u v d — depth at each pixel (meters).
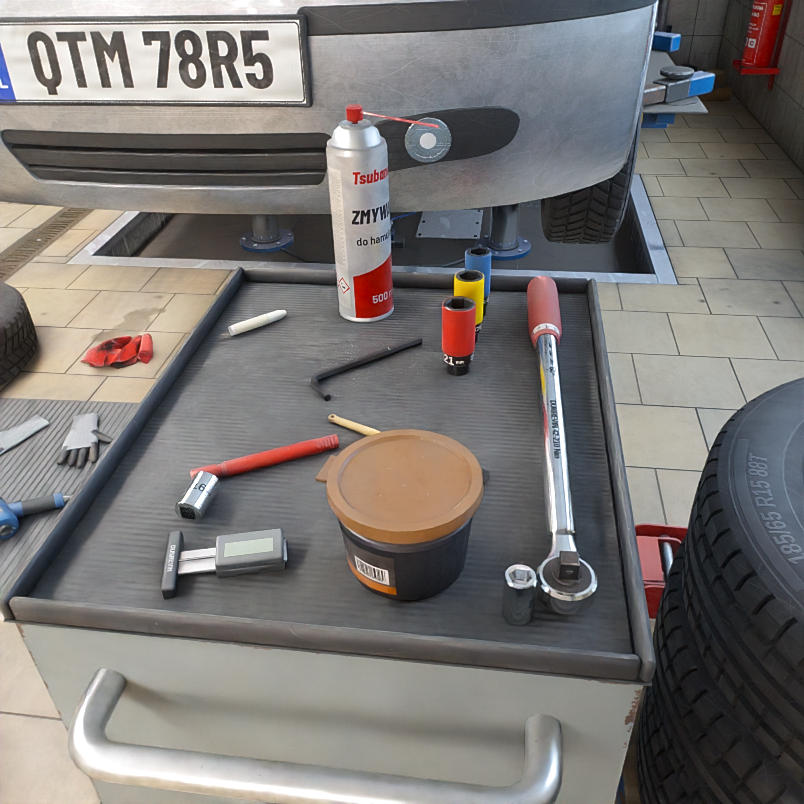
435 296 0.931
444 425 0.717
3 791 1.318
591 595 0.524
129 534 0.610
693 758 0.846
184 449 0.698
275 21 1.112
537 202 3.867
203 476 0.629
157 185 1.327
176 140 1.254
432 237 3.591
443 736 0.559
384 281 0.865
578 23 1.193
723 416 2.140
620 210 1.746
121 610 0.524
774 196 3.499
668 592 0.946
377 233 0.828
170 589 0.549
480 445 0.691
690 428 2.100
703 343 2.463
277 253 3.498
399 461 0.551
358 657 0.520
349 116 0.777
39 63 1.191
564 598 0.519
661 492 1.891
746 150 4.052
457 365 0.773
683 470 1.958
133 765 0.508
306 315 0.901
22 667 1.524
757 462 0.819
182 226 3.798
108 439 2.094
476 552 0.583
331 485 0.528
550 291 0.858
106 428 2.168
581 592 0.521
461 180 1.305
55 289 2.917
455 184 1.313
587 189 1.697
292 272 0.963
